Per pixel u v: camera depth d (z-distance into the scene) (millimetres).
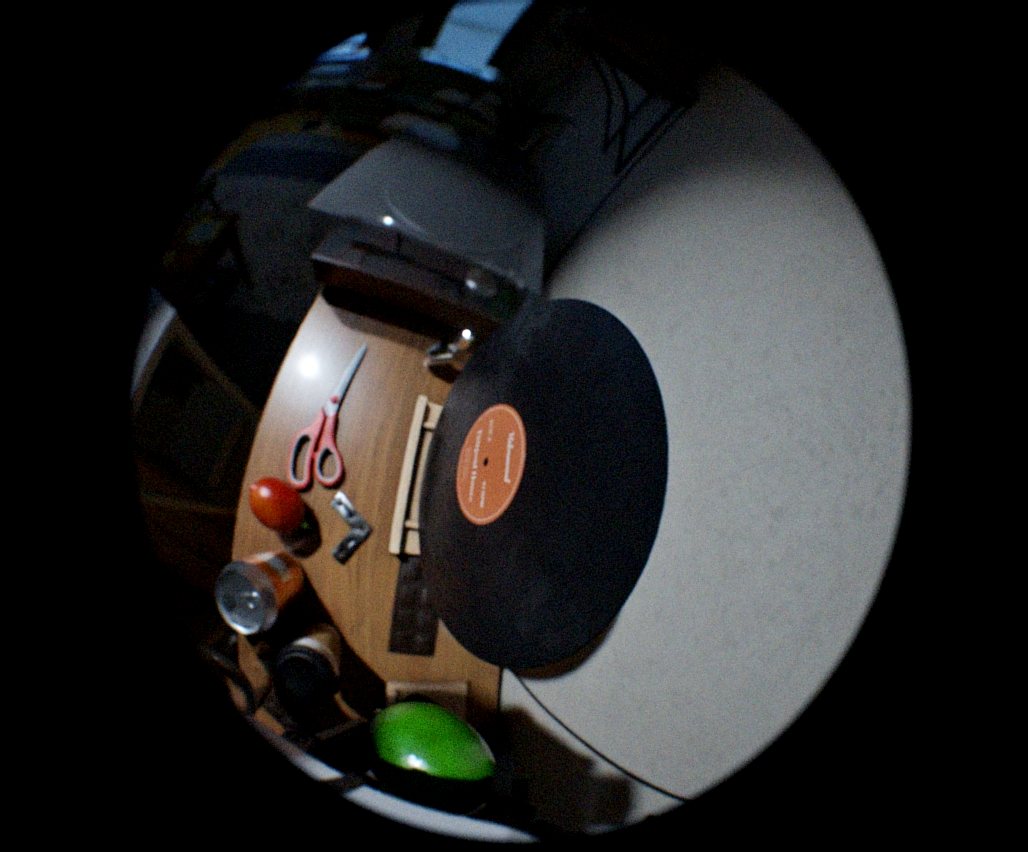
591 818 84
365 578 262
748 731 57
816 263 93
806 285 103
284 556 201
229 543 587
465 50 1203
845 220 58
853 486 67
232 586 111
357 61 988
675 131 225
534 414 190
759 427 134
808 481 96
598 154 444
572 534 134
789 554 95
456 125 1549
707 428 172
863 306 62
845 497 71
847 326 76
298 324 961
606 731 148
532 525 158
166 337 180
